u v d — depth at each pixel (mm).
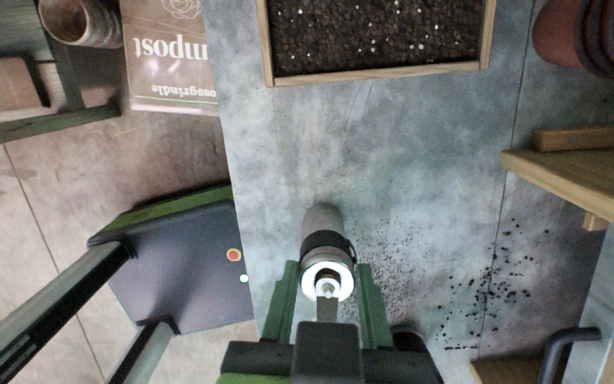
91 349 1627
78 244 1397
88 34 836
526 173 308
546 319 434
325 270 270
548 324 437
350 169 361
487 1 253
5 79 879
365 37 271
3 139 732
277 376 162
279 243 397
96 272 922
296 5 263
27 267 1446
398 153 353
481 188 367
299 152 355
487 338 448
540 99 330
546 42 287
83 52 1112
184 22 788
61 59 927
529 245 393
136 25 797
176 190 1297
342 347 151
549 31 279
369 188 369
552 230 385
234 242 1069
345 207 378
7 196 1318
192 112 950
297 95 332
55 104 937
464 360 464
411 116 338
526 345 452
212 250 1082
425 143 349
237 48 317
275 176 365
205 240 1068
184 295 1152
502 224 383
